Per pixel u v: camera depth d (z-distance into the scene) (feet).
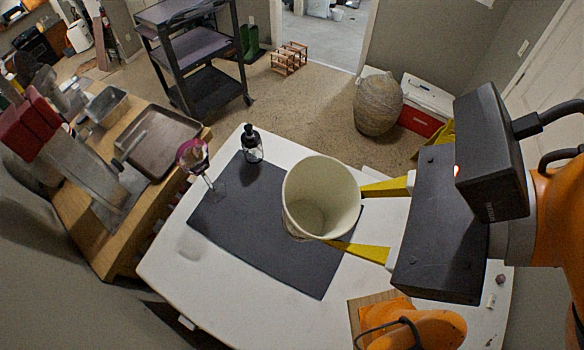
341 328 1.514
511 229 0.329
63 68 10.168
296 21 10.297
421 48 5.560
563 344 0.709
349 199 0.857
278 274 1.747
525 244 0.302
